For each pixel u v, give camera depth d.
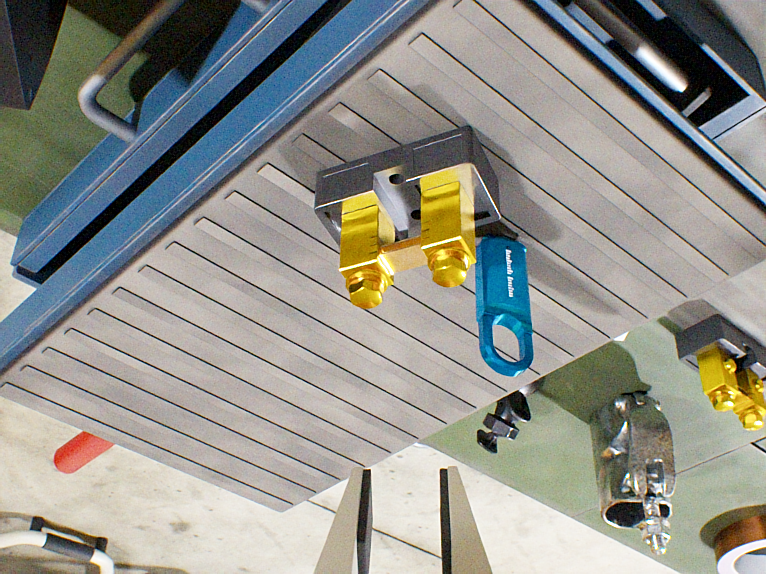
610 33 0.539
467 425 0.891
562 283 0.529
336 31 0.447
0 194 0.682
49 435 1.994
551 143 0.453
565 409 0.869
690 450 0.917
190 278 0.531
